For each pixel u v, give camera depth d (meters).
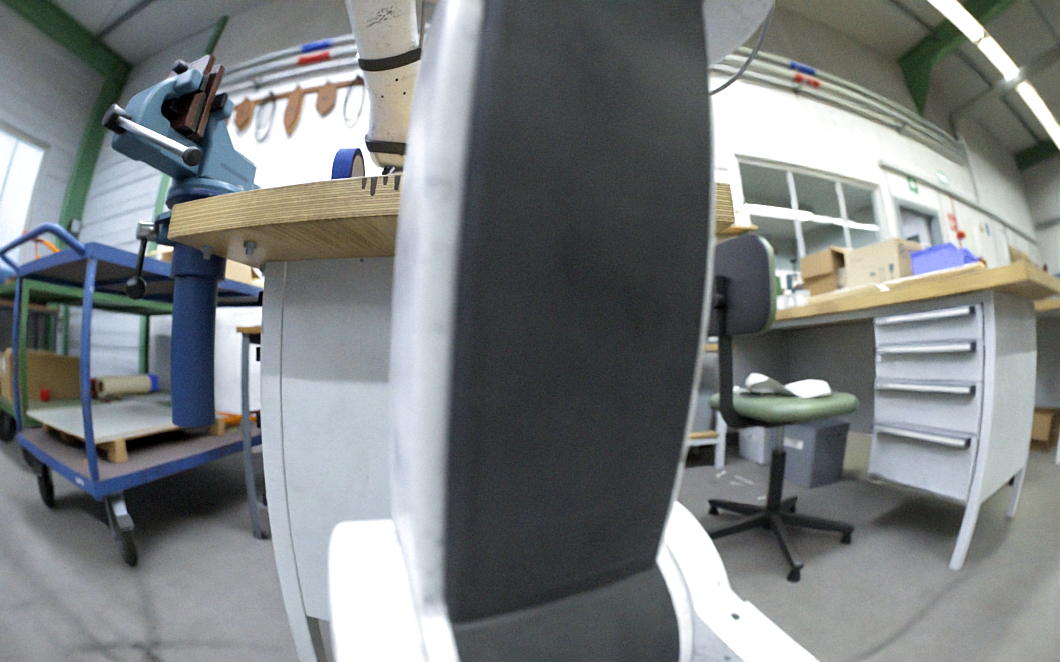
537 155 0.114
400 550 0.152
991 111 2.120
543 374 0.124
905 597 0.485
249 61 2.450
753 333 0.927
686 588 0.159
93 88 2.276
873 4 1.958
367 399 0.518
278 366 0.519
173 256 0.454
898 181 2.461
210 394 0.488
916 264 0.844
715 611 0.148
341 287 0.530
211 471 1.556
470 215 0.110
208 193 0.452
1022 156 2.283
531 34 0.107
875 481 1.276
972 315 0.567
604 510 0.143
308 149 2.533
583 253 0.124
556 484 0.132
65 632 0.232
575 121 0.117
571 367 0.128
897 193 2.452
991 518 0.523
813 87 2.534
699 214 0.144
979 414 0.515
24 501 0.535
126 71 2.681
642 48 0.125
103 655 0.262
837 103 2.523
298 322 0.528
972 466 0.505
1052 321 0.706
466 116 0.111
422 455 0.119
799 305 1.453
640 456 0.146
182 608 0.564
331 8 2.653
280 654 0.542
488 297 0.113
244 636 0.559
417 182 0.127
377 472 0.510
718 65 2.547
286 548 0.498
